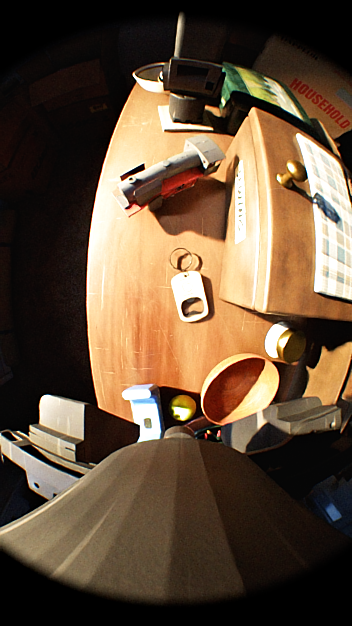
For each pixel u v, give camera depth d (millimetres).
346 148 406
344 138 357
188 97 113
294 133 92
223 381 247
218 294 232
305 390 281
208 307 234
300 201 108
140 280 221
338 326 223
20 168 459
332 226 109
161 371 244
